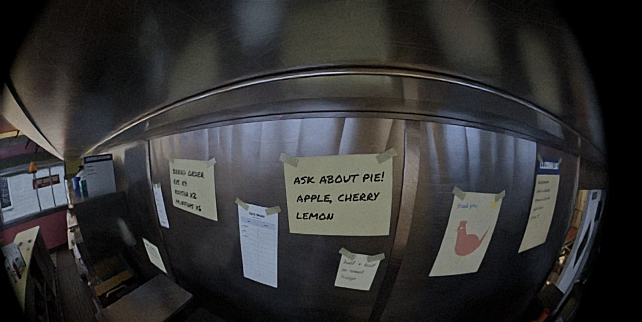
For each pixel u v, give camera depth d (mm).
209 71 122
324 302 395
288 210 379
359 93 174
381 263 336
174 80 122
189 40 71
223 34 74
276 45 95
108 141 355
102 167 562
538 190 162
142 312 307
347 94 182
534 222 170
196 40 74
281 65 127
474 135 237
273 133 363
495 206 231
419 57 88
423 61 92
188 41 72
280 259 409
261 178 387
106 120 170
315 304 405
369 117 297
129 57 62
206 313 407
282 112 330
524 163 184
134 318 266
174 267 608
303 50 103
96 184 526
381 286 338
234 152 399
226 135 399
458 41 54
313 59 116
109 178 609
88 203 449
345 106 271
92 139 278
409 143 283
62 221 1270
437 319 302
